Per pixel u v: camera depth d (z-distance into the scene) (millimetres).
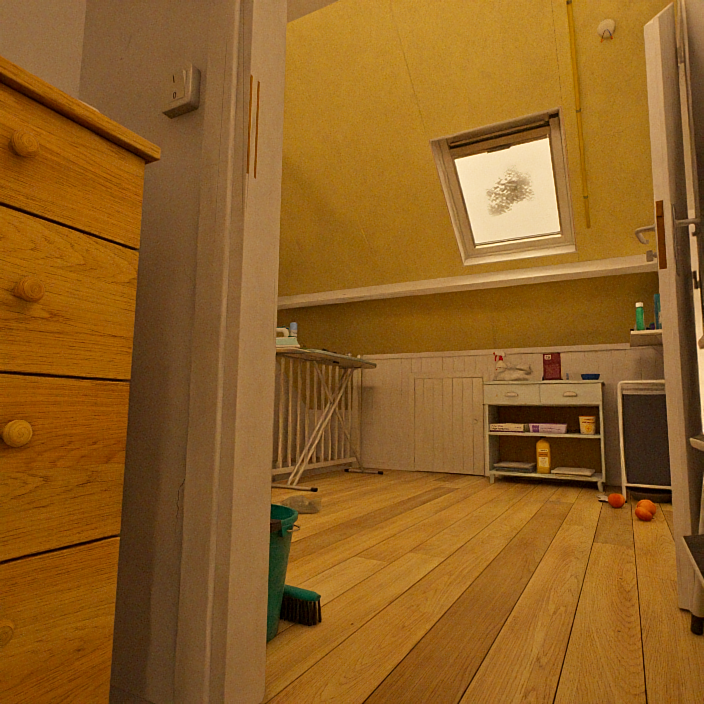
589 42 2492
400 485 3480
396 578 1525
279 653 1042
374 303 4203
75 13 1183
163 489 906
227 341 872
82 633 678
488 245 3602
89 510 694
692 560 1000
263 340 918
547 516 2492
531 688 923
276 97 987
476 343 4158
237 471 841
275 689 907
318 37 2872
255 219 913
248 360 878
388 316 4258
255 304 902
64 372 671
